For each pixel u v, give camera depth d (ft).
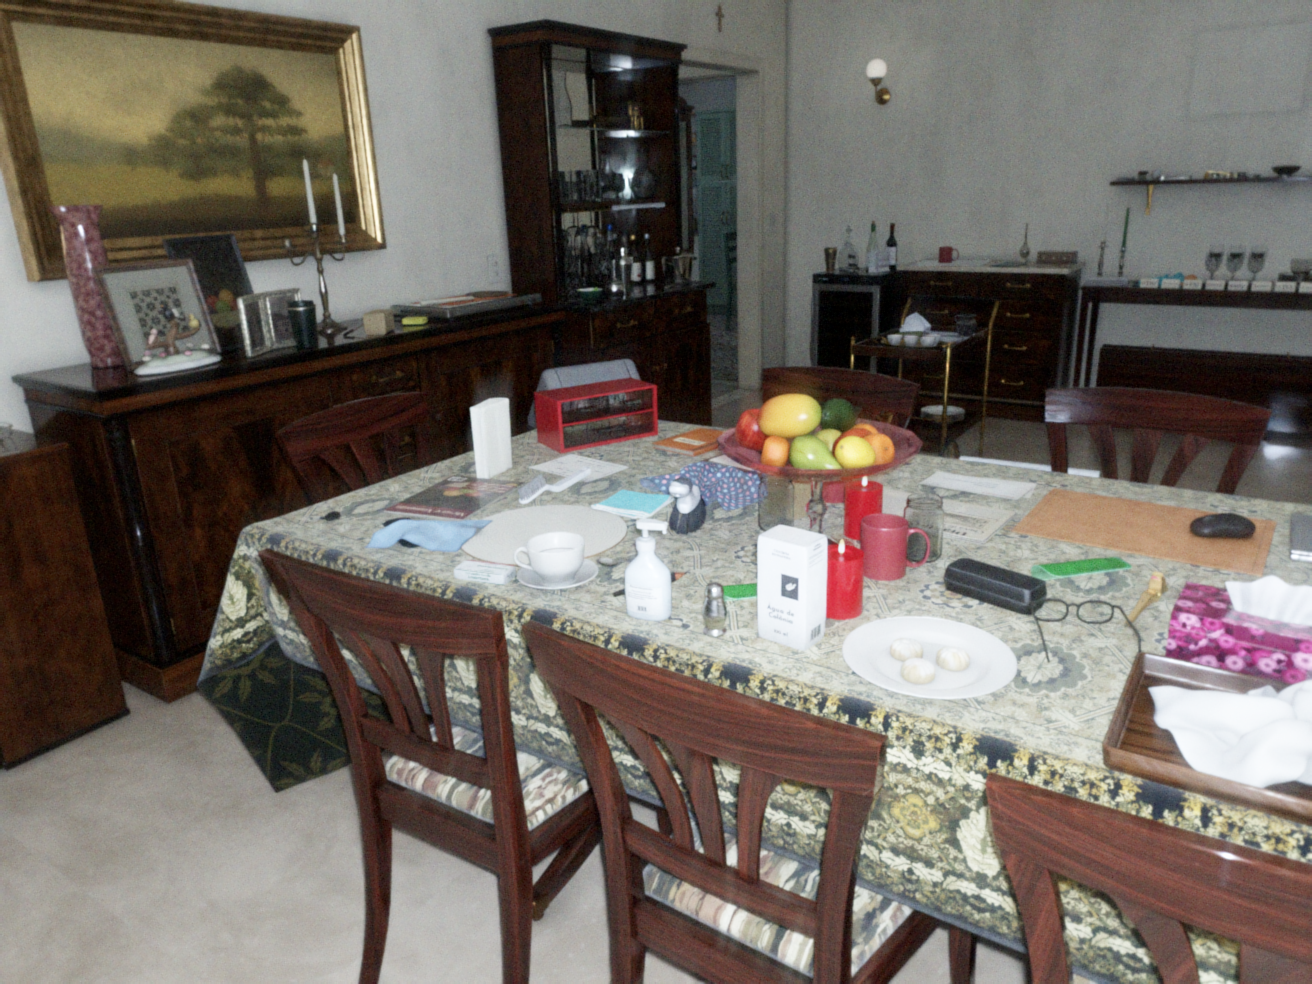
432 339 11.331
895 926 4.252
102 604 8.649
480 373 12.226
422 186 12.865
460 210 13.500
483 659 4.256
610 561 5.714
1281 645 4.027
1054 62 17.880
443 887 6.637
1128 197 17.813
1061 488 6.797
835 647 4.613
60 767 8.206
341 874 6.799
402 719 5.033
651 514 6.514
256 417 9.624
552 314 13.085
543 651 3.930
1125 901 2.781
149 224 9.854
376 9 11.843
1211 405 7.278
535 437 8.660
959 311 18.633
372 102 11.998
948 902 4.041
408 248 12.823
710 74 20.676
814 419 5.375
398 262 12.717
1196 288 16.441
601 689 3.718
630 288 15.028
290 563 4.656
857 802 3.282
